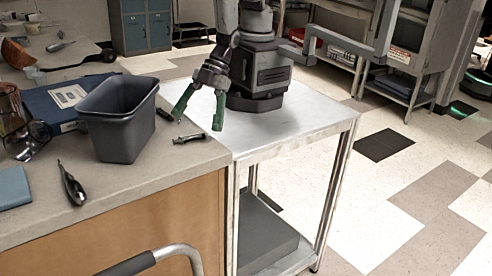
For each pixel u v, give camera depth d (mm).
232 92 1127
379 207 2208
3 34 1438
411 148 2892
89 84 999
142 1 3606
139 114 752
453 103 3928
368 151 2754
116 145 727
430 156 2828
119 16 3578
